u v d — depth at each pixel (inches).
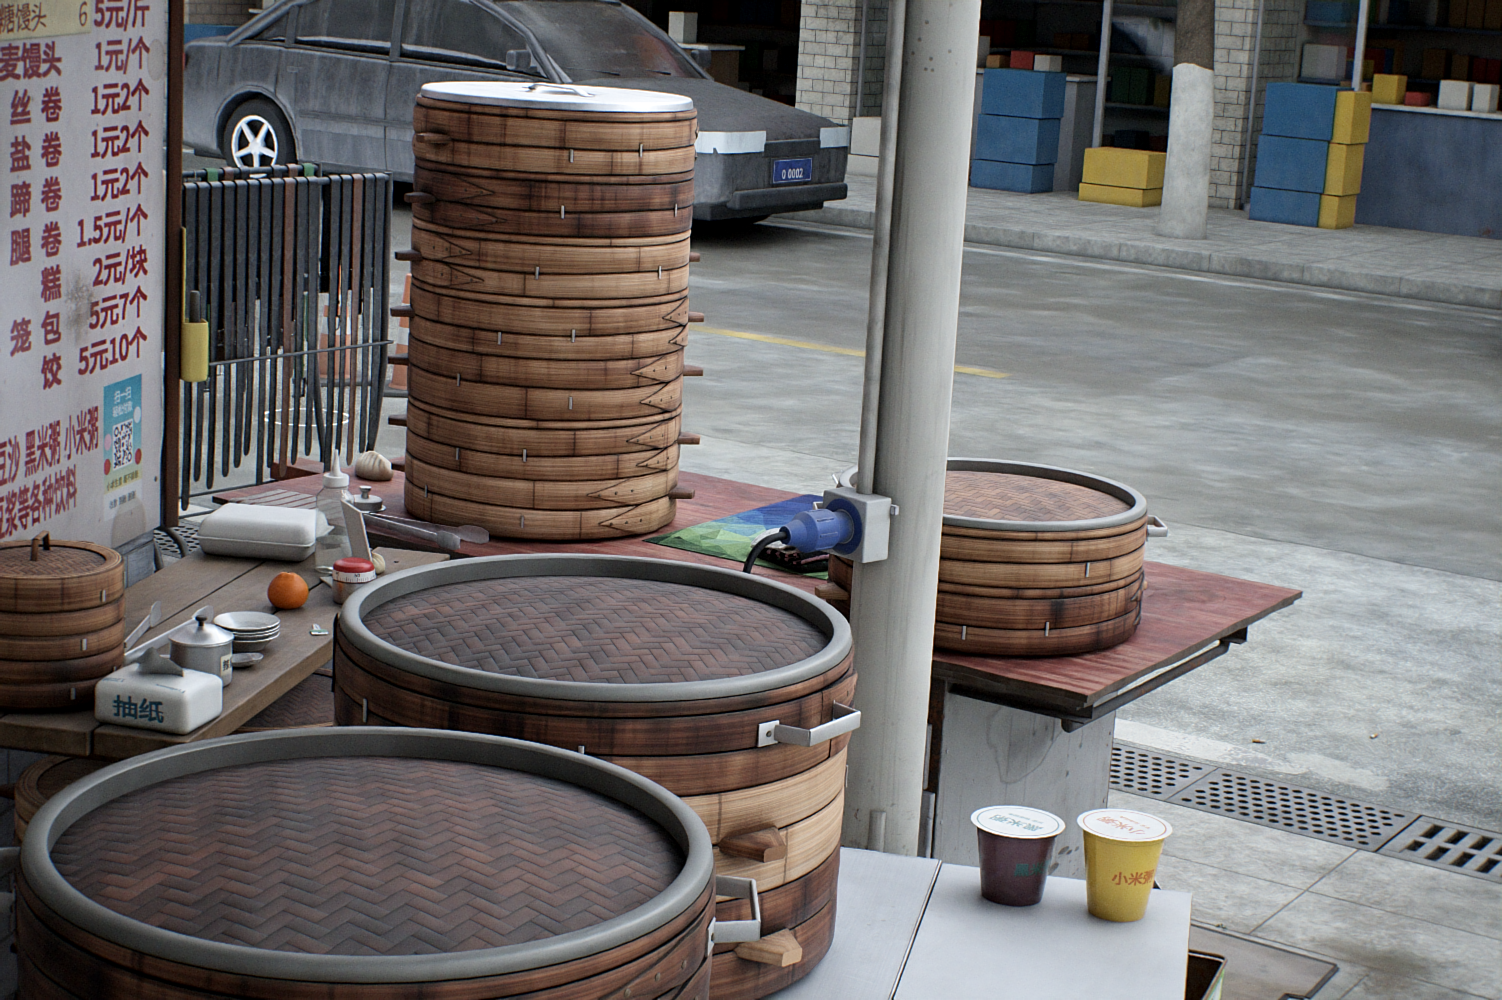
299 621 142.19
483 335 176.18
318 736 82.62
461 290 176.63
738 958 93.67
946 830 160.41
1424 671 260.87
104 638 124.06
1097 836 104.96
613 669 92.94
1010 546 154.32
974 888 108.65
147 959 65.26
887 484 131.56
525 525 178.33
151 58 149.56
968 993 97.52
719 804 91.58
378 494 191.42
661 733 90.00
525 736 89.78
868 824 135.49
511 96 174.60
